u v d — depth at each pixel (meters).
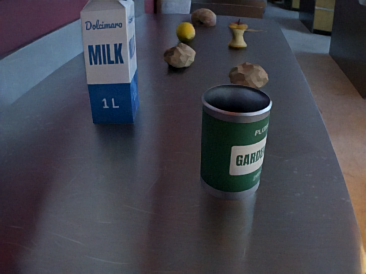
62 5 0.753
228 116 0.306
